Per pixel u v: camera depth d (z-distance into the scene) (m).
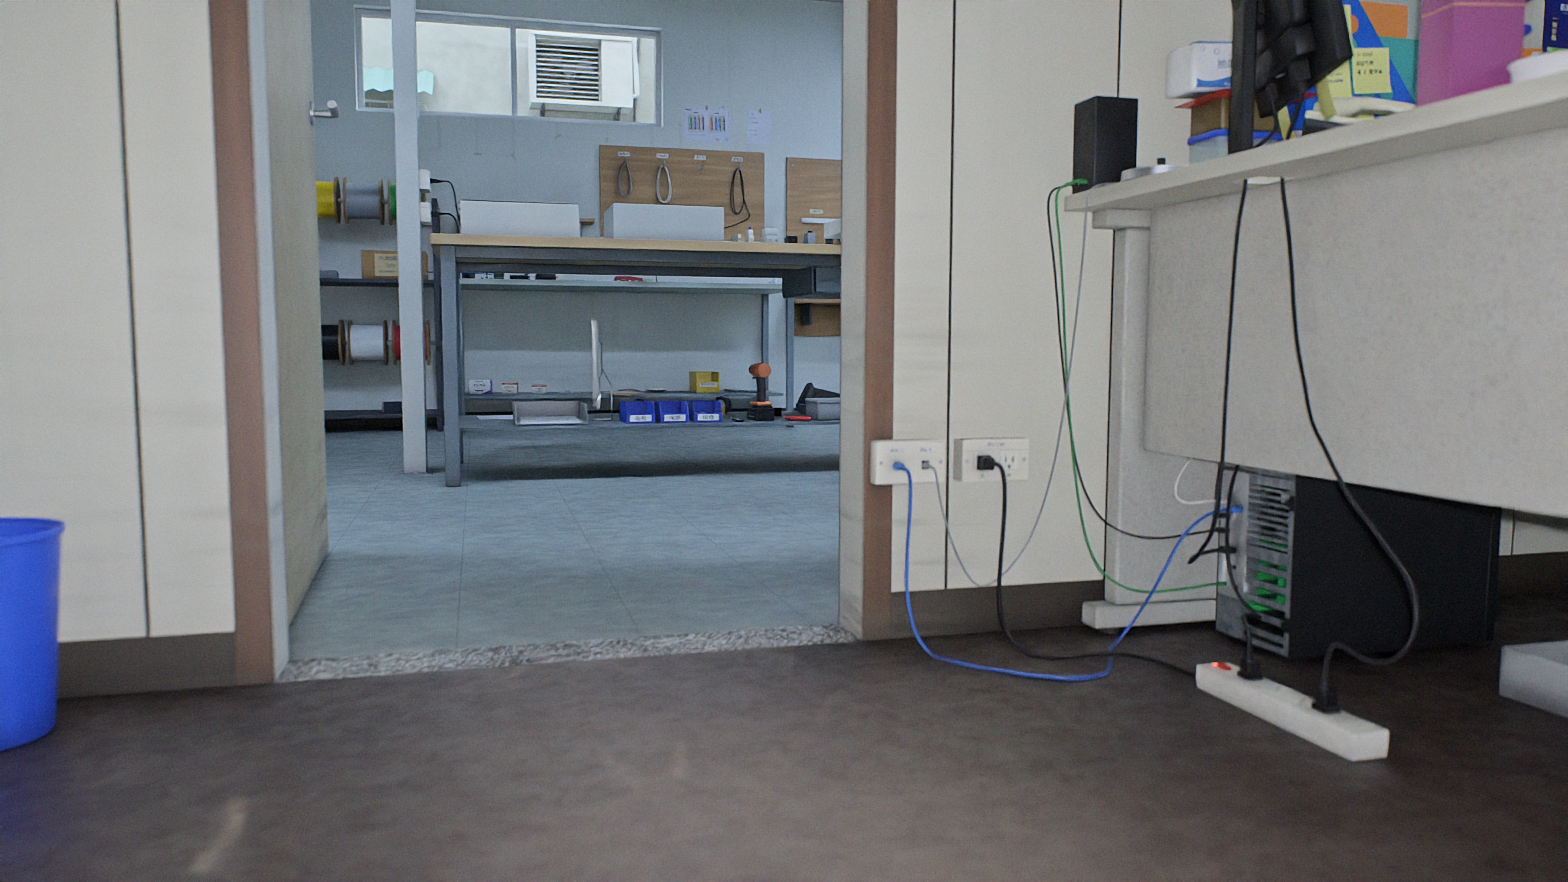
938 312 1.855
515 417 4.047
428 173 4.165
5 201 1.487
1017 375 1.903
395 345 6.393
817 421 4.288
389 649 1.807
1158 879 1.033
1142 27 1.909
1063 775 1.283
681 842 1.108
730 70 7.113
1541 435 1.181
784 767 1.306
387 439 5.802
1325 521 1.729
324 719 1.469
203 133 1.543
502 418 4.385
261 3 1.641
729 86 7.120
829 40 7.267
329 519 3.147
